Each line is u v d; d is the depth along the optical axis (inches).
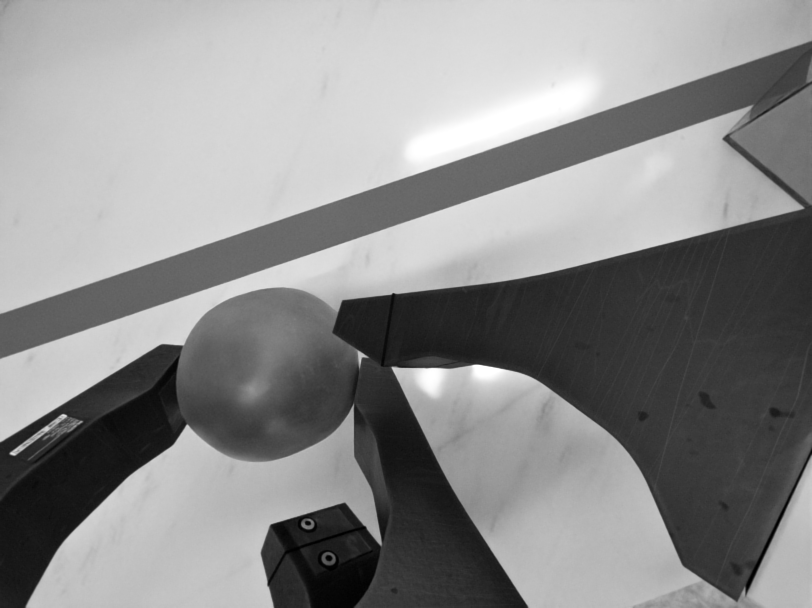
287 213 8.03
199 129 8.28
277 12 8.52
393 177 8.05
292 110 8.27
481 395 7.54
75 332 7.89
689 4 8.27
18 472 3.20
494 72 8.23
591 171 7.95
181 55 8.48
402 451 3.62
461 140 8.09
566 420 7.44
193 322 7.85
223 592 7.29
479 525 7.29
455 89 8.22
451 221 7.92
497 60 8.26
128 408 3.97
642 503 7.25
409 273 7.83
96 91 8.44
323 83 8.31
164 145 8.27
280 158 8.16
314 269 7.89
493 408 7.51
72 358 7.84
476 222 7.90
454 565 2.79
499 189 7.95
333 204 8.02
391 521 3.04
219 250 7.98
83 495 3.75
